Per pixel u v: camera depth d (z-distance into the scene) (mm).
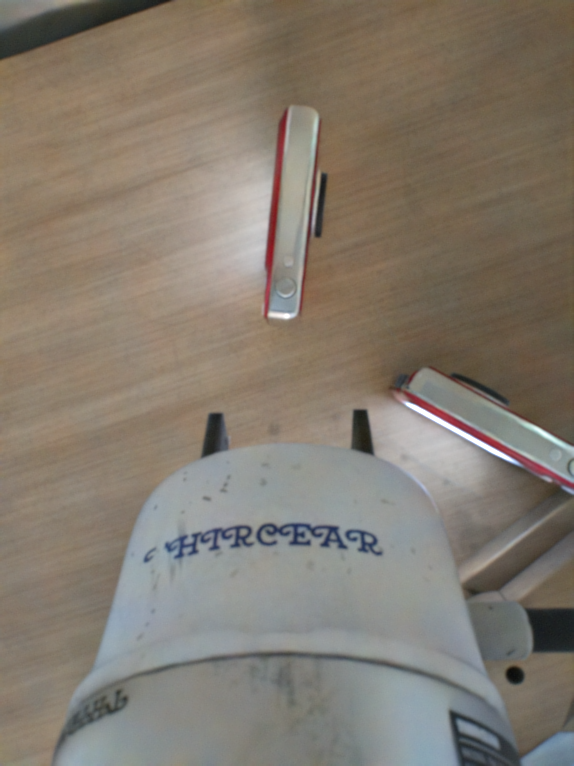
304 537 105
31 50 303
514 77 293
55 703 310
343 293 299
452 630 100
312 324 300
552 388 296
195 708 72
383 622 94
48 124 303
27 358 307
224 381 303
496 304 296
